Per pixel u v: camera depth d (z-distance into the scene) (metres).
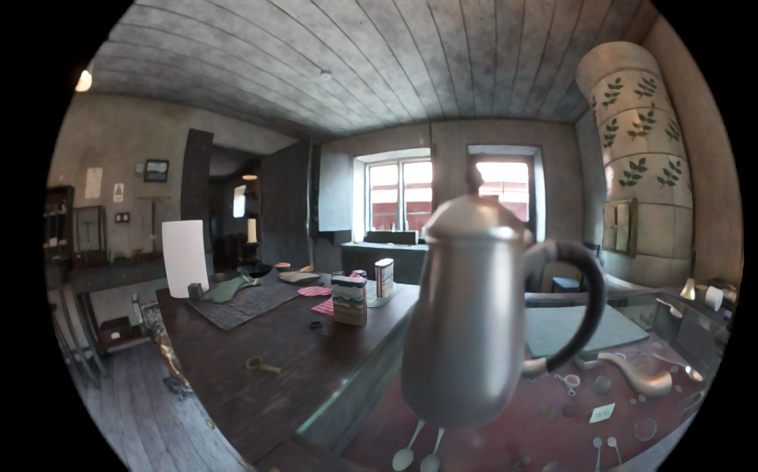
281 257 2.231
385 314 0.399
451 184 2.418
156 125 0.808
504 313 0.116
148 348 0.703
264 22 0.606
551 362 0.117
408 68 1.360
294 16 0.644
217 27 0.444
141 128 0.645
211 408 0.102
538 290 2.077
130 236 0.744
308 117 2.161
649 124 0.269
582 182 1.744
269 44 0.834
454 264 0.129
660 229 0.323
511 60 1.030
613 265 0.620
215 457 0.286
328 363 0.234
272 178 2.225
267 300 0.417
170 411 0.359
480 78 1.379
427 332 0.135
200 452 0.255
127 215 0.690
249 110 1.677
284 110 1.881
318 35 0.882
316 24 0.769
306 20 0.710
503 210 0.125
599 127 0.629
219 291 0.390
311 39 0.908
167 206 1.145
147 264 0.763
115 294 0.516
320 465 0.085
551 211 1.964
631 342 0.139
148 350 0.683
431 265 0.147
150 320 0.594
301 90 1.561
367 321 0.365
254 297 0.424
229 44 0.658
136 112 0.510
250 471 0.317
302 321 0.347
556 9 0.355
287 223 2.108
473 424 0.111
